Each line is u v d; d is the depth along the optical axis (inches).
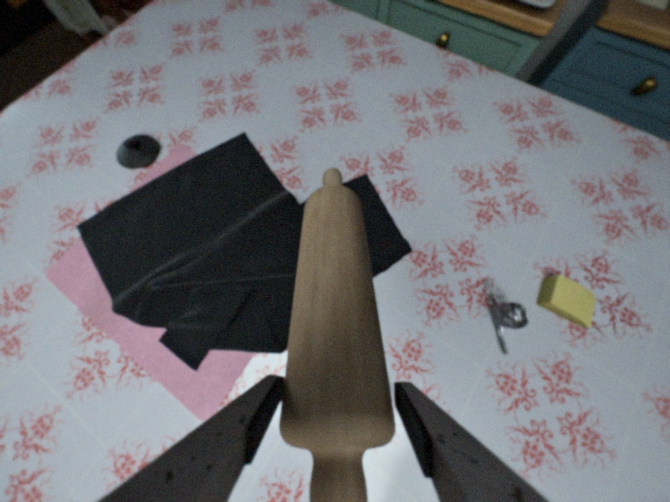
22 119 20.20
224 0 24.48
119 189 17.93
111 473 12.66
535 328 14.40
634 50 21.93
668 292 14.88
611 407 13.10
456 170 17.84
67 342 14.70
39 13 70.96
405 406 2.87
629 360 13.78
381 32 22.56
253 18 23.54
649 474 12.19
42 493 12.46
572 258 15.65
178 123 19.73
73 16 37.62
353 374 3.14
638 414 12.98
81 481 12.58
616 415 12.98
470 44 24.50
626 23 20.53
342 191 6.21
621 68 23.45
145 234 16.57
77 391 13.87
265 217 16.25
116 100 20.64
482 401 13.31
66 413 13.54
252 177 17.89
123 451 12.94
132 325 14.84
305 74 21.11
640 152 17.99
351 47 22.03
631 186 17.15
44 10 71.44
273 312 14.79
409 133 18.95
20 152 19.16
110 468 12.72
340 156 18.43
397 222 16.67
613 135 18.50
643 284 15.05
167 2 24.57
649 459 12.38
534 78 32.72
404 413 2.90
